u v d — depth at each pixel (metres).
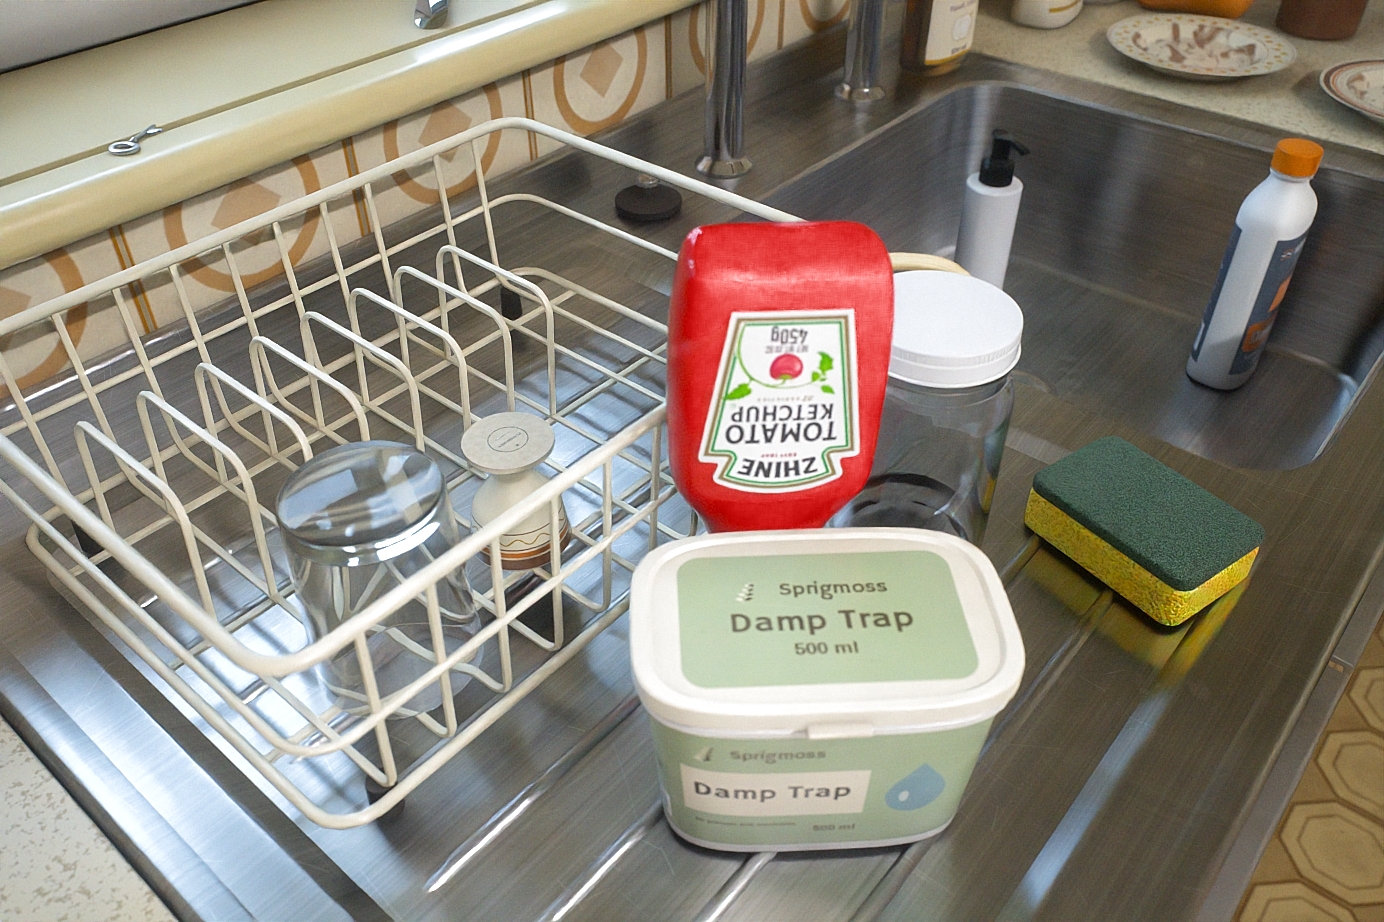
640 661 0.388
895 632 0.400
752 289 0.377
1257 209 0.860
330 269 0.713
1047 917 0.411
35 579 0.553
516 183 0.808
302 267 0.701
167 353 0.576
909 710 0.373
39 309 0.517
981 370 0.459
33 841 0.436
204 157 0.586
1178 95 1.020
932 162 1.061
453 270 0.782
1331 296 0.949
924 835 0.437
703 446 0.420
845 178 0.951
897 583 0.419
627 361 0.700
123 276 0.541
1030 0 1.148
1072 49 1.114
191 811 0.447
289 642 0.525
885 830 0.429
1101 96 1.023
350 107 0.641
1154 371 0.974
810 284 0.378
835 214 0.960
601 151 0.651
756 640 0.398
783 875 0.432
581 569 0.561
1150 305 1.055
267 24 0.730
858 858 0.437
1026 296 1.072
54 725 0.479
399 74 0.664
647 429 0.448
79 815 0.444
